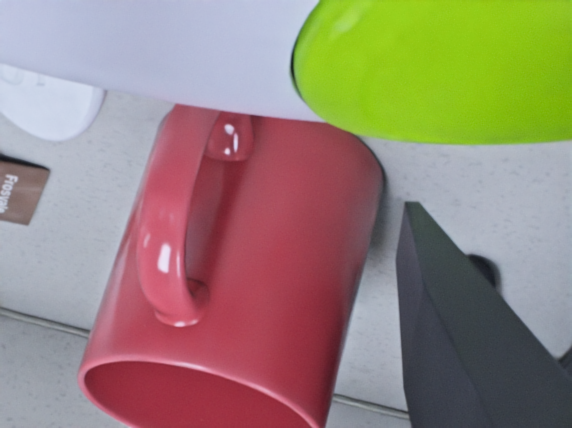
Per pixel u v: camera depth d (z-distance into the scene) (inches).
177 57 7.10
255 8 6.66
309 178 16.71
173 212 14.76
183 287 15.07
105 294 16.89
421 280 5.06
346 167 17.10
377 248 20.05
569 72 6.82
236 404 18.57
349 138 17.22
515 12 6.47
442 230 5.33
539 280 19.71
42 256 23.30
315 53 6.77
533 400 4.43
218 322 15.74
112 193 20.51
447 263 5.13
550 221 18.11
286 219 16.41
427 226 5.36
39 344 25.88
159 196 14.81
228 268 16.02
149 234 14.84
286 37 6.82
